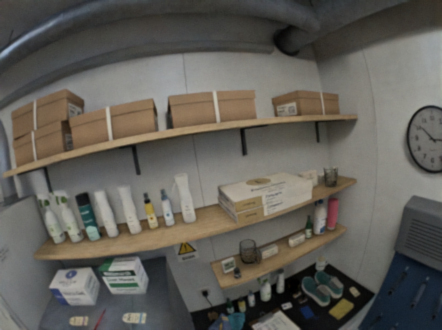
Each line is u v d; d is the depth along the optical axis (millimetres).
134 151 758
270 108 963
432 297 277
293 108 793
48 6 255
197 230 669
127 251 559
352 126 914
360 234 936
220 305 1015
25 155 402
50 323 243
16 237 352
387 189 737
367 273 850
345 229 1013
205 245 939
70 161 660
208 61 822
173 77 780
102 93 677
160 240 612
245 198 695
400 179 651
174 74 779
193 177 874
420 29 297
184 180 715
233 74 872
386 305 561
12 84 427
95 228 613
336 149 1075
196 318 906
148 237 637
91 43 609
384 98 660
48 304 332
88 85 644
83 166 688
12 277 225
